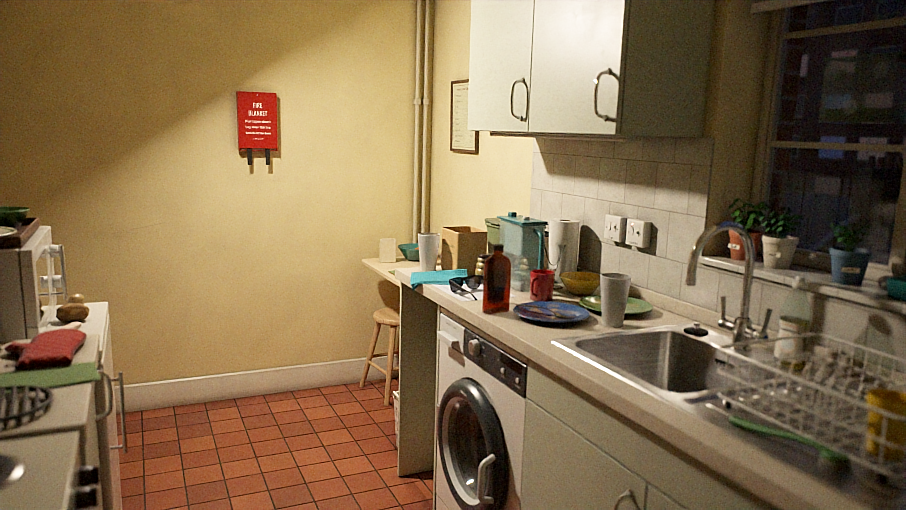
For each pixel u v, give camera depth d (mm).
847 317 1651
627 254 2382
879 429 1161
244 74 3438
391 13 3687
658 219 2231
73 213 3238
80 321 2086
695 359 1907
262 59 3460
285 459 3038
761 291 1876
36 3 3030
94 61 3161
